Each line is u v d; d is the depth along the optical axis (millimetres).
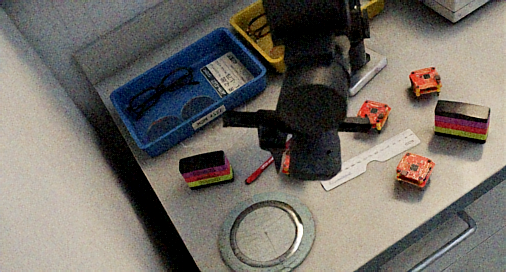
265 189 855
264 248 789
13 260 311
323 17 506
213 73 1039
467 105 781
